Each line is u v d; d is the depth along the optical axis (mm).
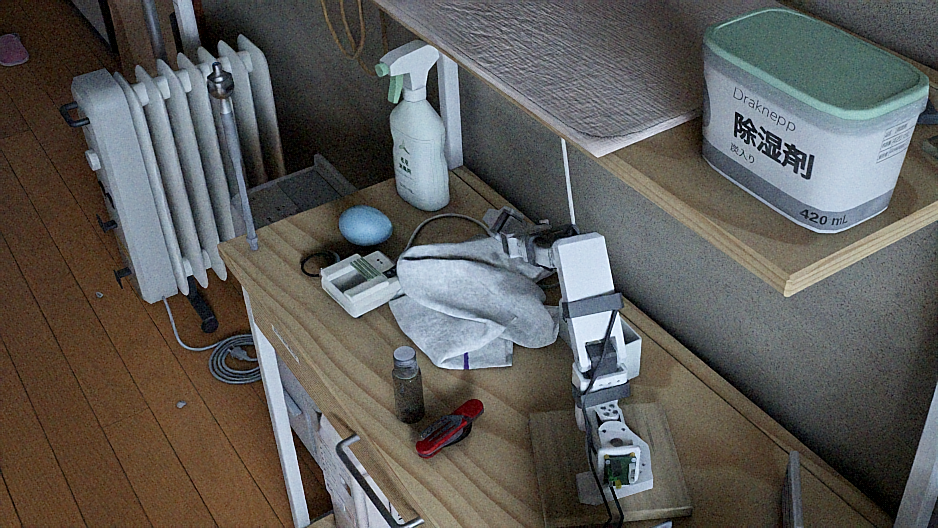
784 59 728
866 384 1154
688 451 1247
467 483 1224
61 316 2583
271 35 2376
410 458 1257
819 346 1197
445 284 1448
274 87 2489
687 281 1367
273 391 1769
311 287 1513
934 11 914
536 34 983
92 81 2171
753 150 754
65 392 2378
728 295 1305
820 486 1199
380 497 1755
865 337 1129
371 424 1302
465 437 1270
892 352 1104
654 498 1175
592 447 1155
